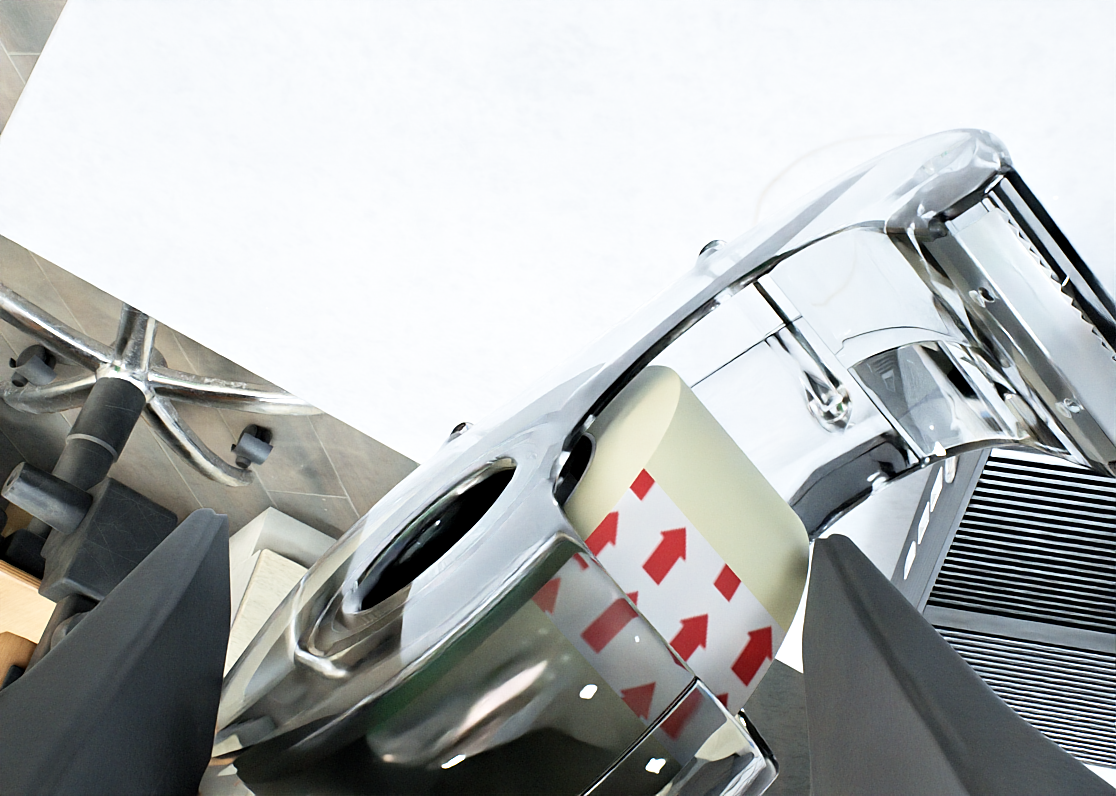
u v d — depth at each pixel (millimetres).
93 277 371
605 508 100
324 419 1911
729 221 300
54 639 1206
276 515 2165
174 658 95
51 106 317
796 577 109
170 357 1862
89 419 1607
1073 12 239
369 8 272
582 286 330
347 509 2118
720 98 272
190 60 295
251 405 1668
